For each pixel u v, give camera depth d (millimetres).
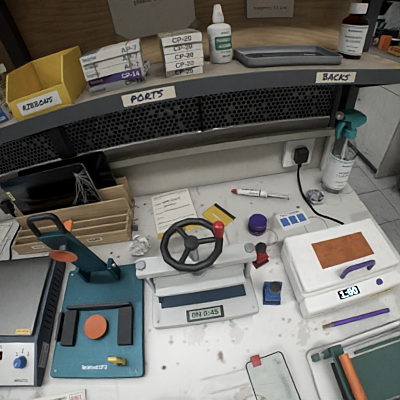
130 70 308
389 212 1408
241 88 314
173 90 306
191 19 367
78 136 546
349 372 250
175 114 544
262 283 439
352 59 357
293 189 608
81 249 362
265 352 348
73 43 365
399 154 1498
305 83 314
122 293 444
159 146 595
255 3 351
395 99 1267
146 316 418
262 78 306
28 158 563
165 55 299
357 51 343
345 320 353
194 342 376
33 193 521
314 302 356
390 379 273
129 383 331
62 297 457
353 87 462
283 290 423
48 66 361
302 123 589
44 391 322
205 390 316
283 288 425
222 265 368
